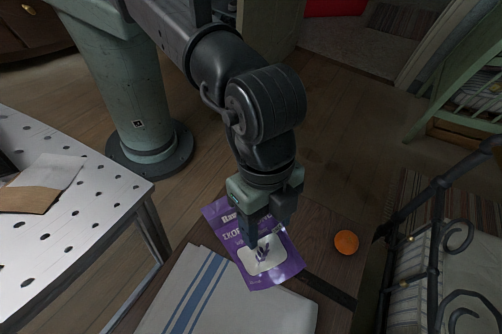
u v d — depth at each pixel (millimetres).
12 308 462
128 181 609
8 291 474
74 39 973
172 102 1845
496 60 1374
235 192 315
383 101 2113
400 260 859
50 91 1772
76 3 820
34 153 629
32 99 1712
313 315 619
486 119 1564
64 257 502
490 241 788
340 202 1499
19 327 504
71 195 575
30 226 532
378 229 1021
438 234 658
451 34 1885
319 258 721
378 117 1987
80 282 1131
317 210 809
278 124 247
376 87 2219
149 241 787
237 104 240
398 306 754
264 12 1615
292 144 293
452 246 763
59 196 571
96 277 1145
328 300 660
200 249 692
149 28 392
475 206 1579
